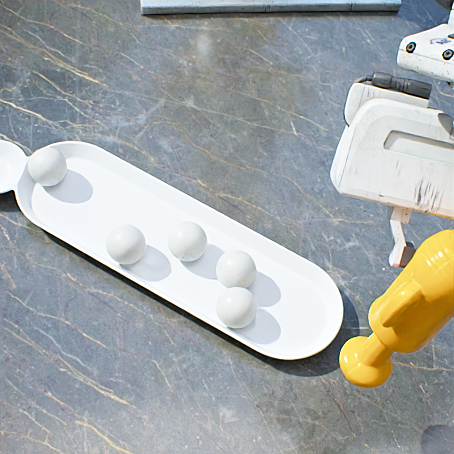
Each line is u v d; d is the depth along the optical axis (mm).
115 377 877
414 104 702
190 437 854
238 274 901
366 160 699
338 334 920
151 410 864
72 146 984
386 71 1098
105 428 851
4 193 968
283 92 1067
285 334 909
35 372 872
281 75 1080
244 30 1110
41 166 941
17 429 843
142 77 1061
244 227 949
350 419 876
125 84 1053
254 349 885
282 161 1019
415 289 673
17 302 907
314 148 1031
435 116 690
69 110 1028
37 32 1081
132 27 1097
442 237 678
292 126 1044
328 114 1057
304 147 1031
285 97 1064
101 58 1069
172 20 1108
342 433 869
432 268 667
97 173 983
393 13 1147
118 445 844
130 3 1116
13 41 1071
